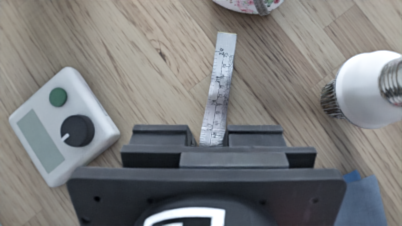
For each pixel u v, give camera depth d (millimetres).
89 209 102
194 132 233
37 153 217
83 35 242
